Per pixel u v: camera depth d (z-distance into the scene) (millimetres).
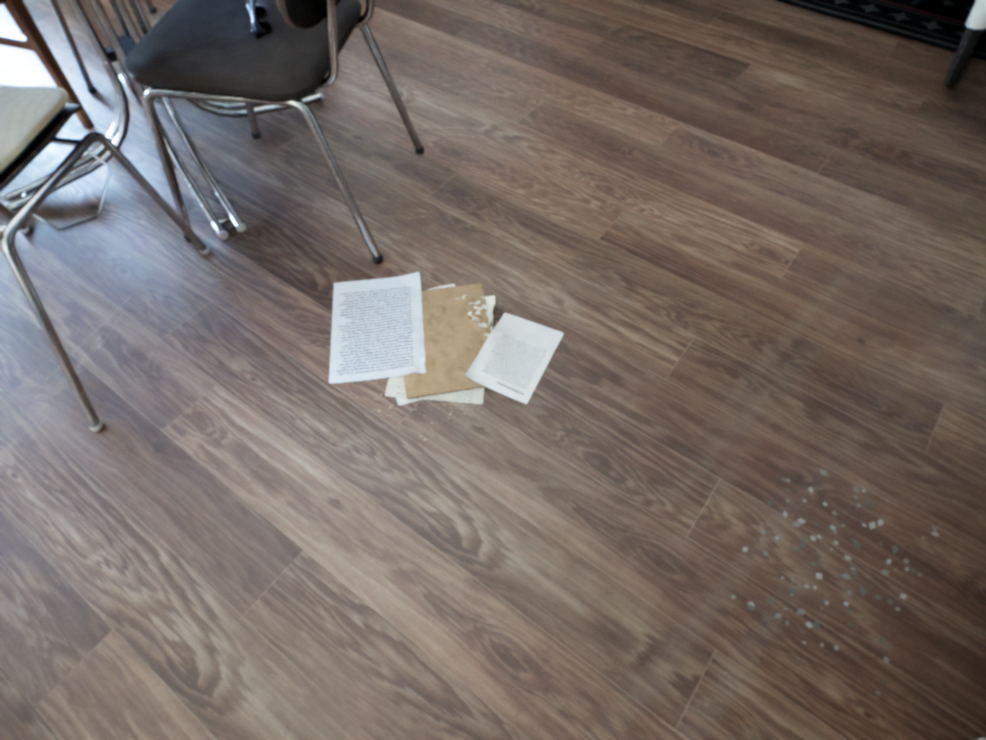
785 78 2036
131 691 1018
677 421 1298
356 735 978
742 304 1480
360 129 1901
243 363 1397
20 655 1051
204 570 1130
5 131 1131
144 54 1284
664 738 971
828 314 1459
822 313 1461
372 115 1943
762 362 1382
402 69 2094
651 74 2059
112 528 1178
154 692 1016
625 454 1255
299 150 1844
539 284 1525
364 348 1416
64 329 1460
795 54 2120
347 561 1137
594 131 1882
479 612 1083
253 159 1822
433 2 2364
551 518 1180
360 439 1282
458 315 1462
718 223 1643
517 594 1099
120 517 1191
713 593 1097
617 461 1247
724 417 1302
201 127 1917
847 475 1223
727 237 1612
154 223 1668
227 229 1646
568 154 1819
